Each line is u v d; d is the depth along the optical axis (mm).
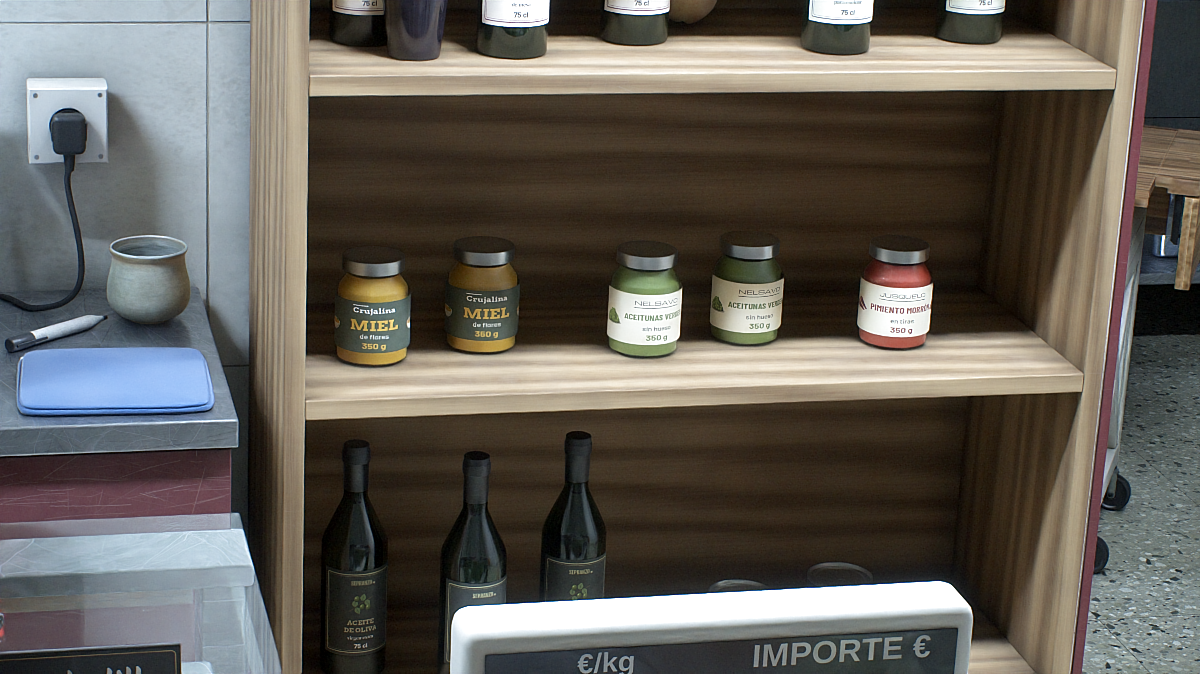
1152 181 4462
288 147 2645
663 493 3222
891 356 2956
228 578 1353
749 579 3285
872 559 3316
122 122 2950
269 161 2791
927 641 1220
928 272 2975
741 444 3225
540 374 2845
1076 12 2922
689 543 3251
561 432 3166
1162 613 4507
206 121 2972
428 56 2711
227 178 2997
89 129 2883
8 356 2762
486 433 3145
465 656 1174
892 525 3307
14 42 2896
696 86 2722
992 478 3202
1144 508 4964
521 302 3082
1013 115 3106
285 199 2663
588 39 2849
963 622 1223
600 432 3178
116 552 1362
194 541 1380
